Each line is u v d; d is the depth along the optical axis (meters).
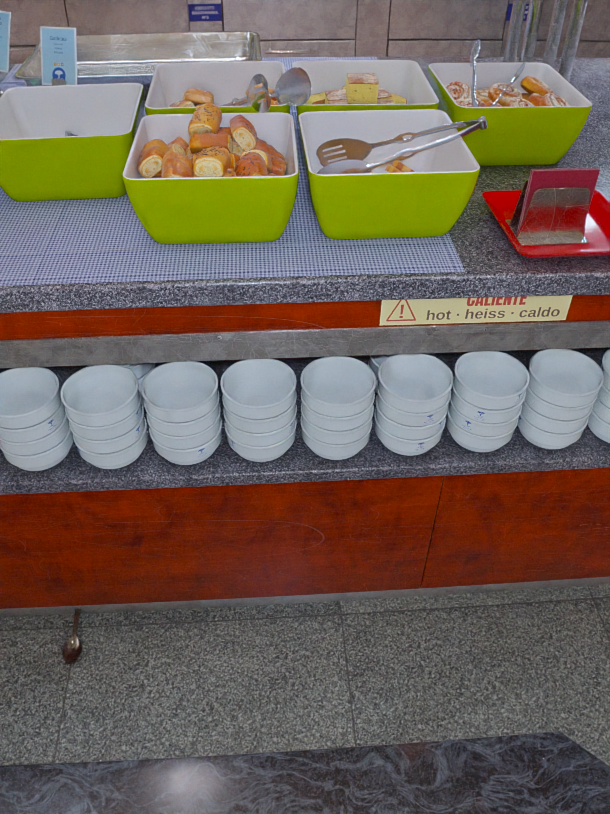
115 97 1.282
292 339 1.113
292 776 1.355
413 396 1.284
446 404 1.240
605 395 1.278
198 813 1.303
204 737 1.409
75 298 1.001
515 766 1.370
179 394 1.279
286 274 1.016
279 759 1.379
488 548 1.542
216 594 1.591
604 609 1.631
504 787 1.341
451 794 1.332
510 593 1.663
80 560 1.473
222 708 1.454
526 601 1.647
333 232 1.071
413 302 1.081
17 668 1.510
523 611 1.628
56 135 1.306
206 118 1.104
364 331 1.108
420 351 1.147
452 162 1.124
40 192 1.160
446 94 1.255
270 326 1.095
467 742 1.405
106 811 1.302
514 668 1.523
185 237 1.060
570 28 1.545
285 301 1.029
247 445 1.252
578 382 1.305
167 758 1.379
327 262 1.042
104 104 1.287
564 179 1.035
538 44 2.815
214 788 1.337
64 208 1.163
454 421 1.296
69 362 1.114
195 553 1.481
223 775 1.355
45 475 1.274
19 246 1.072
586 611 1.628
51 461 1.254
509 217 1.145
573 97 1.283
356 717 1.443
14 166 1.112
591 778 1.352
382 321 1.102
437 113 1.182
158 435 1.235
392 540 1.497
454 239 1.099
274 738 1.409
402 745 1.401
